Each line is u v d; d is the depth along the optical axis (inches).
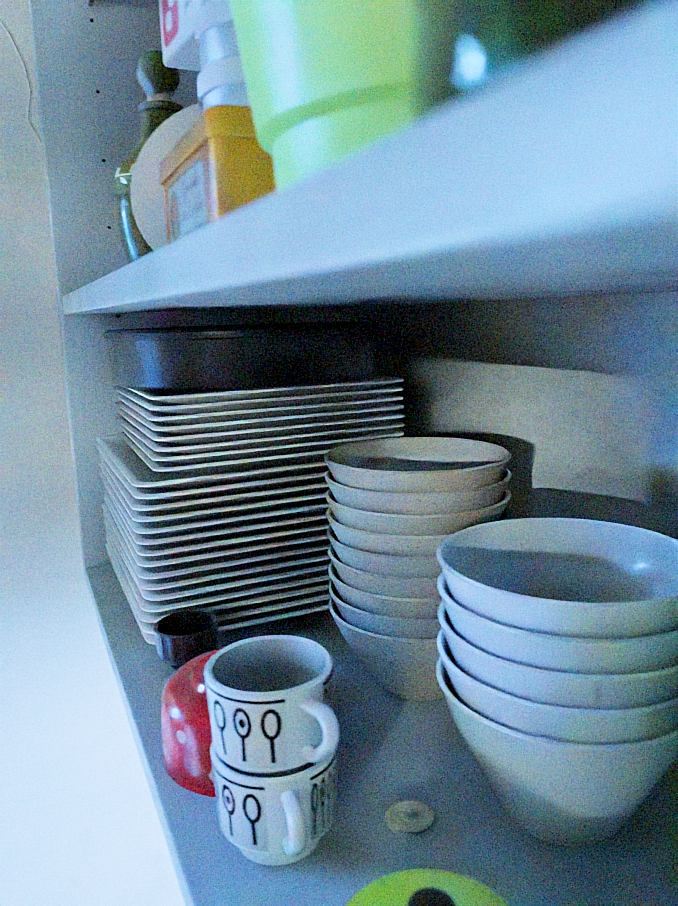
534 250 3.98
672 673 11.95
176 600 22.49
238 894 13.01
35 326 31.08
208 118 11.12
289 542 22.77
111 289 15.38
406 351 32.27
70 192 28.01
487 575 15.73
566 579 15.98
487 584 15.63
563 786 12.57
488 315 26.53
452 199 3.65
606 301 21.27
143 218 16.31
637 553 15.28
